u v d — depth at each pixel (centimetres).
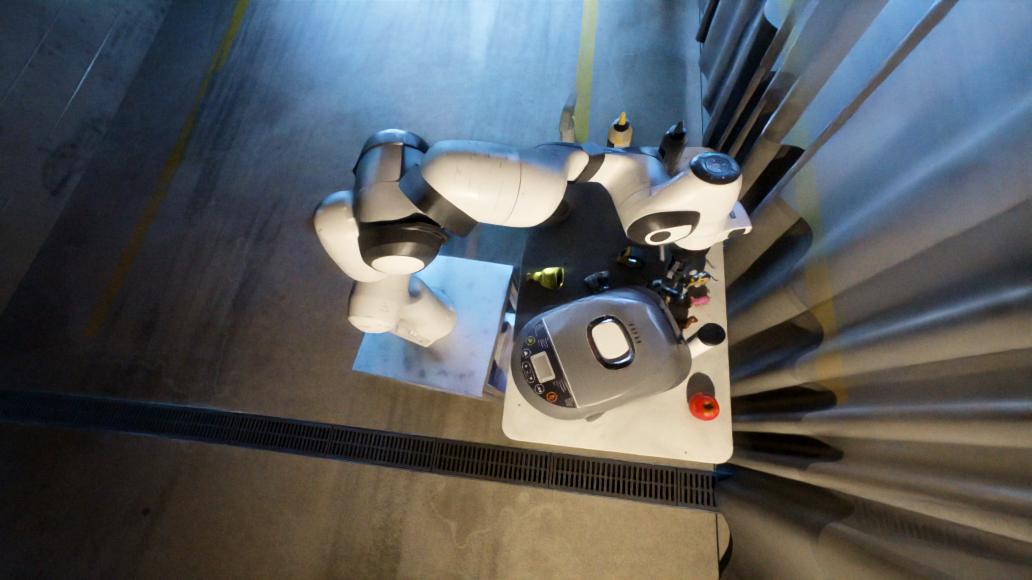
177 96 272.8
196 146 255.1
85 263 234.9
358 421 182.1
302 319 203.5
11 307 230.8
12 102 230.0
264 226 226.7
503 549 157.2
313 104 253.6
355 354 193.2
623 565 150.1
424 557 160.1
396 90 247.8
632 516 154.9
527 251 116.9
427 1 270.9
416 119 237.6
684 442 94.7
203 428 192.4
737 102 162.8
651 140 210.3
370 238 49.5
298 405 188.6
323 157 237.8
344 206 56.3
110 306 222.4
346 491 172.6
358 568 162.1
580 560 152.5
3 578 181.1
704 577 145.7
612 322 75.1
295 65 267.9
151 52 291.3
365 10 276.5
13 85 230.3
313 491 174.5
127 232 238.7
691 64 223.1
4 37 226.7
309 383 191.5
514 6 257.8
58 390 208.9
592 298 77.5
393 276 80.8
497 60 244.4
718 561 147.0
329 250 60.5
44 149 242.5
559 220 116.9
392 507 167.9
